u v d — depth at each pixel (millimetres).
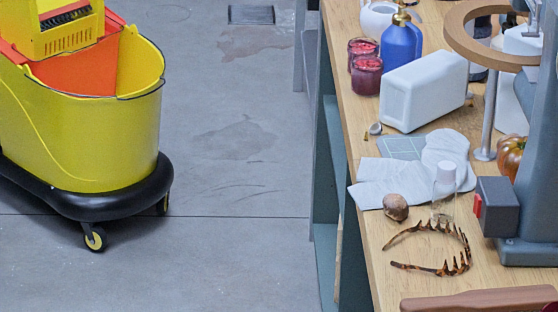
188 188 4015
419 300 1801
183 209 3903
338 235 3224
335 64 2588
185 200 3950
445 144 2252
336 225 3639
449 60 2377
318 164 3567
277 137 4338
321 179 3587
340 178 3077
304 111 4518
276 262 3668
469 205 2112
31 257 3640
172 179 3805
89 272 3586
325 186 3597
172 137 4308
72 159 3589
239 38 5057
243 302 3489
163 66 3698
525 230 1957
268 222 3857
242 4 5358
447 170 2019
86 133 3544
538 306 1812
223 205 3933
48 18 3656
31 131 3648
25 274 3565
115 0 5352
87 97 3785
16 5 3617
